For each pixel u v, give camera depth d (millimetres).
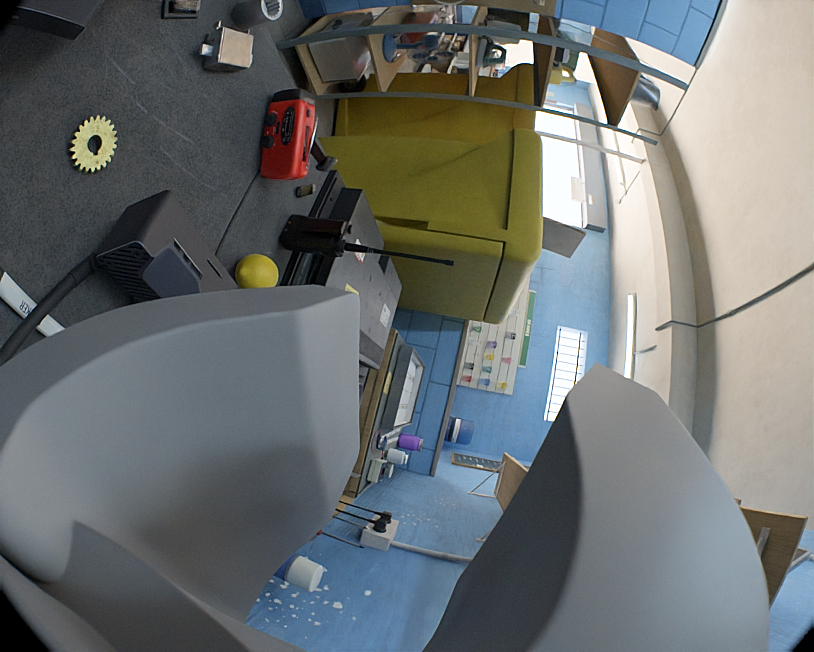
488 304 1512
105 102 121
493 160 1161
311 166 481
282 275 478
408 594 459
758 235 1066
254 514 51
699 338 1646
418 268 1251
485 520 1024
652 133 2290
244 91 281
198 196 274
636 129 2397
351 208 547
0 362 55
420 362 1514
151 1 99
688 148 1807
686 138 1814
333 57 1180
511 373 3339
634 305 2780
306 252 459
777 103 621
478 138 1659
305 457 61
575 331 3498
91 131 117
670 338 1716
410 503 1090
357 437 94
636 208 2949
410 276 1349
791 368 727
